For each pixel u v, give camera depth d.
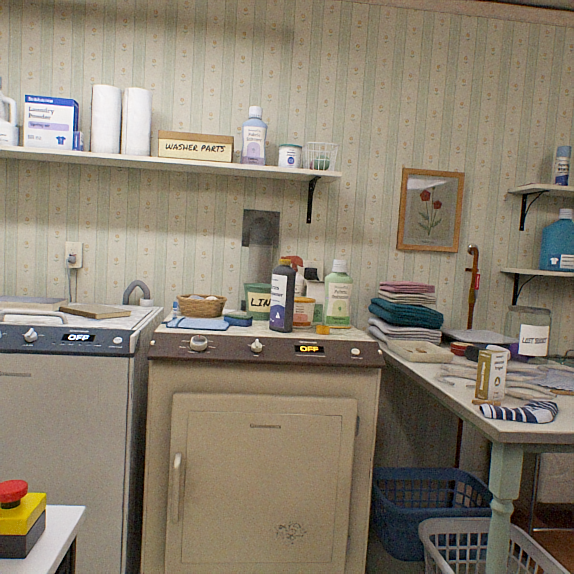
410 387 2.462
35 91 2.177
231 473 1.558
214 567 1.580
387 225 2.384
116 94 2.059
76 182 2.225
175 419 1.529
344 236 2.367
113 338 1.566
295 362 1.553
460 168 2.397
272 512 1.582
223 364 1.576
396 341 1.992
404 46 2.322
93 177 2.231
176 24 2.213
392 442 2.476
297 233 2.343
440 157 2.383
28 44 2.159
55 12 2.160
